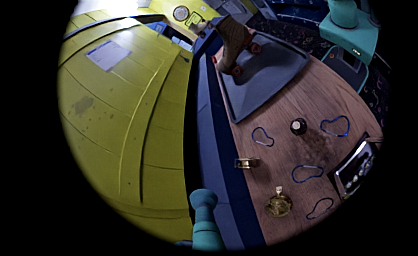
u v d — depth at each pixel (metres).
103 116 0.129
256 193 0.164
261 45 0.454
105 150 0.080
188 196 0.229
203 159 0.289
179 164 0.227
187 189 0.259
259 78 0.381
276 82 0.312
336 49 0.482
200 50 0.915
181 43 2.935
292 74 0.256
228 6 3.799
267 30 1.830
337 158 0.073
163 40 0.710
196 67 0.918
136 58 0.375
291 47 0.291
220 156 0.252
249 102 0.369
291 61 0.291
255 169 0.221
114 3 0.338
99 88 0.150
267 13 1.854
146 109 0.274
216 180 0.203
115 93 0.204
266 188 0.158
